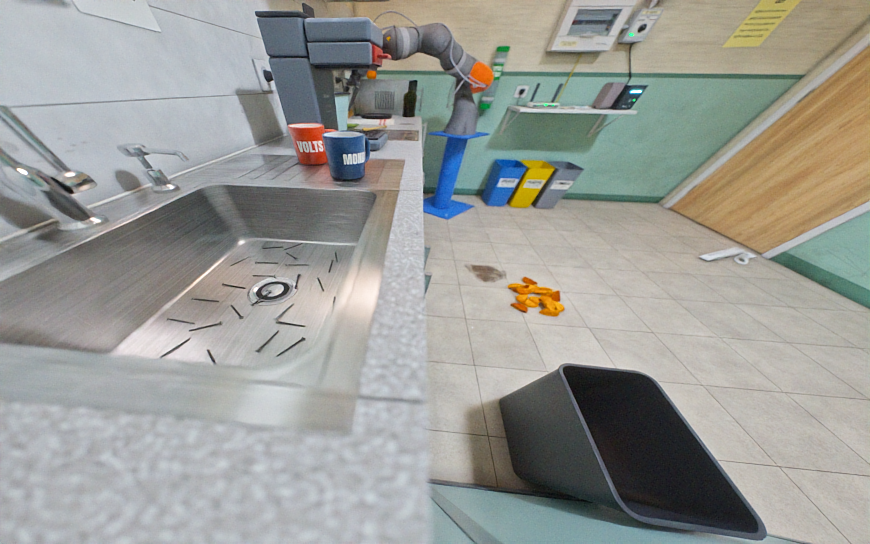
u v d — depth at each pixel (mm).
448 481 699
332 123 734
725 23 1466
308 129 505
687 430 482
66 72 329
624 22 1444
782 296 1378
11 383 155
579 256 1680
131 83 404
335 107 737
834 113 1488
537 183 2118
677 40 1541
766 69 1612
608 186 2375
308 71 567
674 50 1578
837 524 655
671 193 2355
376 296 222
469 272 1521
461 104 1601
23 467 122
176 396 149
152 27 424
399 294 226
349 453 128
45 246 282
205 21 525
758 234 1747
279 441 132
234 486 117
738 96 1736
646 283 1456
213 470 122
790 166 1636
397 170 548
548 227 2021
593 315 1246
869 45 1397
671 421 510
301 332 359
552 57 1658
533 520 369
